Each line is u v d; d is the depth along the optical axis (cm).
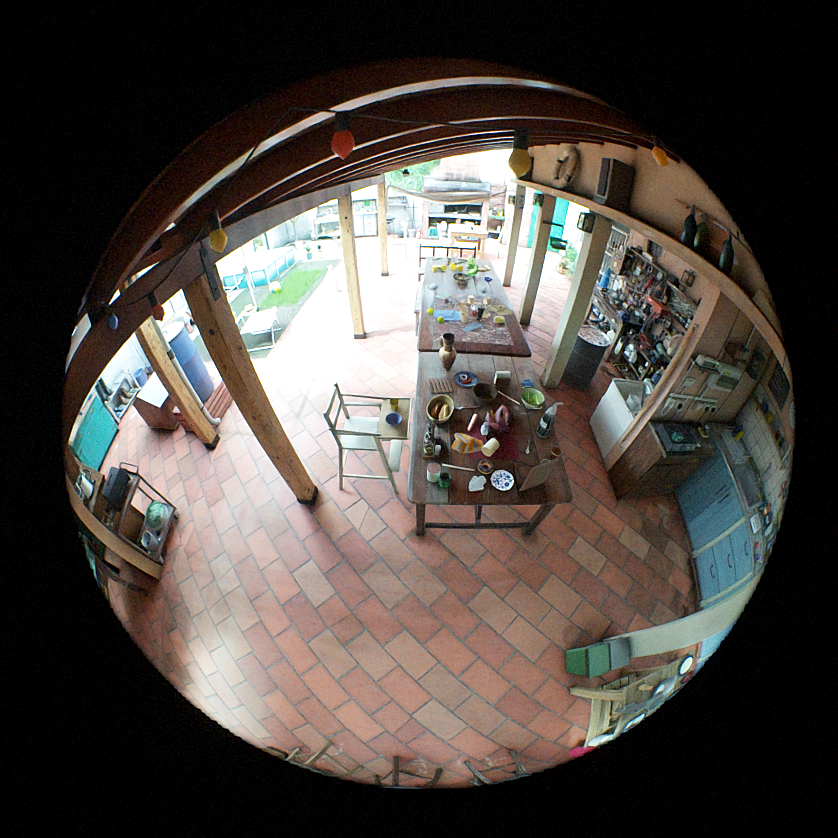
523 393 229.6
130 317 58.9
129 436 286.6
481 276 409.0
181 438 291.4
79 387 37.8
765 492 139.0
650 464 208.1
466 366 259.9
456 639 179.2
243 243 117.4
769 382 140.0
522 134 25.4
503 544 230.1
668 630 102.9
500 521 244.2
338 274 612.7
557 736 112.3
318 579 205.4
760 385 157.0
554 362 330.2
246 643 160.4
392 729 128.3
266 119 22.7
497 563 219.3
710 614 73.6
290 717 123.0
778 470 119.3
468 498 175.3
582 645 167.8
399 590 204.1
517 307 511.2
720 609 67.0
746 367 147.9
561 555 221.4
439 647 175.1
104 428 252.9
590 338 318.8
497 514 248.7
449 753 112.5
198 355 263.1
